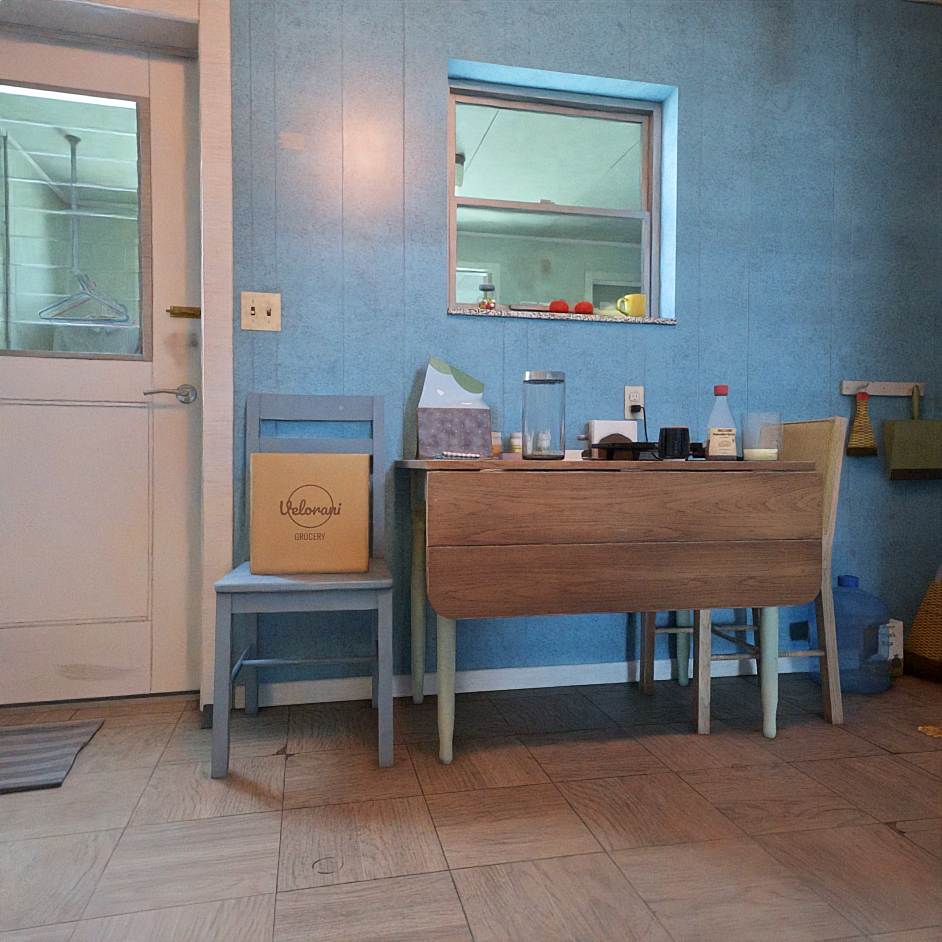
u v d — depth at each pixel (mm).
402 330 2342
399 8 2334
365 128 2313
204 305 2200
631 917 1226
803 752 1924
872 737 2038
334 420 2297
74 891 1305
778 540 1898
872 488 2726
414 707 2242
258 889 1302
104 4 2140
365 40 2312
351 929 1192
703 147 2568
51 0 2121
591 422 2418
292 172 2265
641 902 1267
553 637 2460
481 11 2392
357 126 2308
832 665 2133
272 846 1443
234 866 1375
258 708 2235
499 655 2419
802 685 2498
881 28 2716
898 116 2736
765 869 1375
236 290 2231
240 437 2236
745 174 2604
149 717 2164
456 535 1712
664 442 1918
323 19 2284
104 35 2279
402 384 2343
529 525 1751
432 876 1339
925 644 2592
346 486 1917
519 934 1180
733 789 1701
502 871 1356
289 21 2262
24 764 1828
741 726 2104
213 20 2203
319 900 1269
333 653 2301
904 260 2748
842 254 2691
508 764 1825
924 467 2707
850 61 2690
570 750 1915
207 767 1811
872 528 2727
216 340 2208
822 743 1988
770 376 2632
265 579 1812
